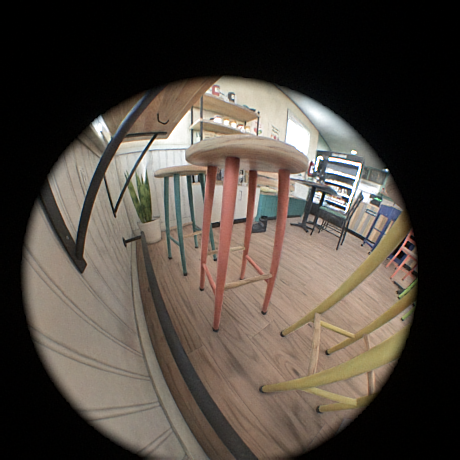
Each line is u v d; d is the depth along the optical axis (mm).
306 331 499
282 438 184
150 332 495
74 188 161
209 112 746
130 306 436
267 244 1176
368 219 1616
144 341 386
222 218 260
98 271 261
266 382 351
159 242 1180
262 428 223
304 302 637
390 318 146
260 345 469
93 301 195
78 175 171
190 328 529
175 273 816
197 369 394
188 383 186
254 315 586
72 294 133
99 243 303
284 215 296
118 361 186
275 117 1015
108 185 478
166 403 238
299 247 1178
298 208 2125
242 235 1316
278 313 590
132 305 470
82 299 158
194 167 437
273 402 290
